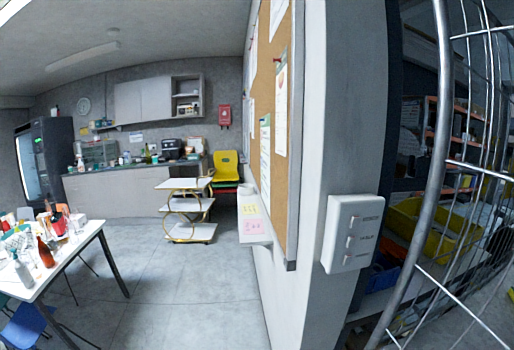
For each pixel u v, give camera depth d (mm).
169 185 2040
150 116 2349
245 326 1250
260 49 643
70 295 1136
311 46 236
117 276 1227
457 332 304
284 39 315
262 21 573
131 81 2101
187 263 1886
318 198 266
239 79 2719
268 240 649
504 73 2296
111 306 1191
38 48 737
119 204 2377
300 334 381
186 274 1728
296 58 263
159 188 1945
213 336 1143
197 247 2176
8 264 459
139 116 2306
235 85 2739
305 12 236
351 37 200
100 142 2133
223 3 1198
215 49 2246
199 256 2018
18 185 1728
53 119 1717
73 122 2212
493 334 111
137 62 2164
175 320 1220
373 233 265
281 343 644
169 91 2302
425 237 231
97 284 1370
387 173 302
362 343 930
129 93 2153
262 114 648
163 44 1809
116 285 1425
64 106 2056
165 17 1241
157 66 2349
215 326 1225
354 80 221
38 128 1480
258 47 700
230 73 2657
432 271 525
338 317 375
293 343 450
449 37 143
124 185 2316
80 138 2344
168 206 2009
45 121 1557
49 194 1864
